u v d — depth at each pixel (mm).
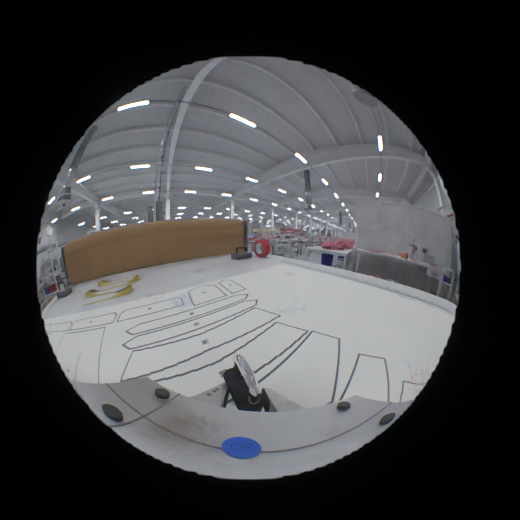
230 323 219
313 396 77
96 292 264
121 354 100
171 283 410
